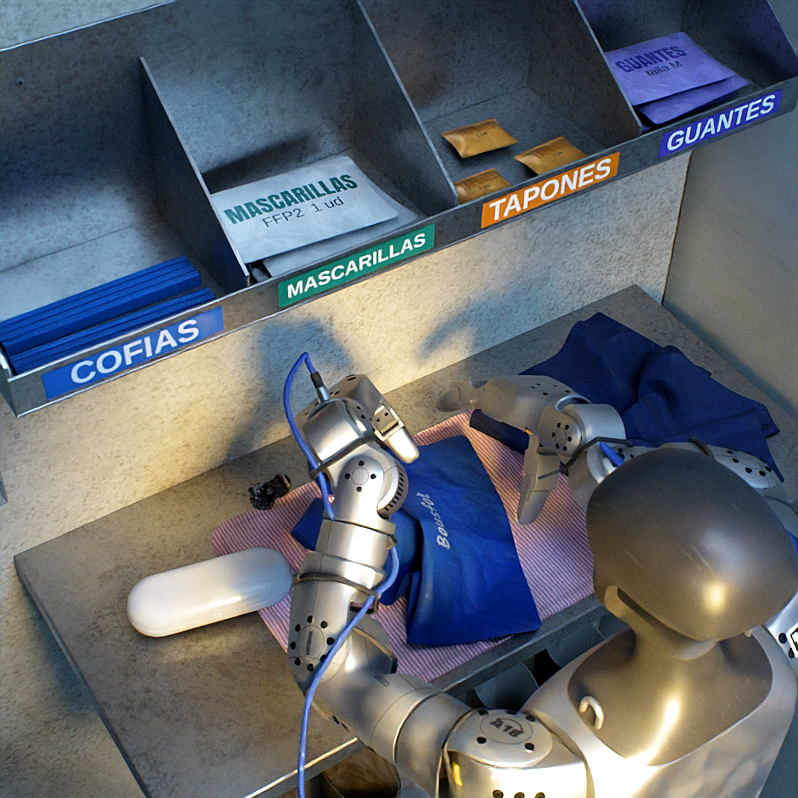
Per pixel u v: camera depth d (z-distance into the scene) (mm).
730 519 888
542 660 1991
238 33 1155
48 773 1655
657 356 1559
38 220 1159
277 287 1120
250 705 1273
